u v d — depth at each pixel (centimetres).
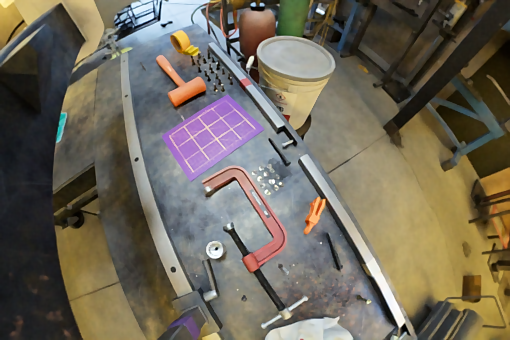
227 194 40.8
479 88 107.4
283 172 42.8
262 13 69.6
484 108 88.0
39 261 6.7
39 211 8.5
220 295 32.1
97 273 109.5
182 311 27.7
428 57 133.5
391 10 122.5
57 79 14.5
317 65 58.4
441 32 98.0
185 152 44.6
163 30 258.0
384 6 126.3
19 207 6.7
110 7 135.7
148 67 61.0
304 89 60.0
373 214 132.1
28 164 8.6
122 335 89.9
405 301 99.3
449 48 116.2
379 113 176.3
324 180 39.4
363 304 30.0
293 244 36.4
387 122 159.0
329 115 171.6
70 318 6.6
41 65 8.7
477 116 99.0
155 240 34.6
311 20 165.8
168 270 32.2
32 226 7.3
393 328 26.3
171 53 64.3
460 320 57.7
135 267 33.5
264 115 48.8
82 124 50.4
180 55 63.1
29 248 6.4
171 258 33.2
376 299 30.2
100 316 94.0
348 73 202.7
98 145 46.4
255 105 51.0
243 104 51.2
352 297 31.0
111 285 107.6
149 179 40.9
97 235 122.8
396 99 182.4
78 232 122.1
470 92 96.5
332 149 156.0
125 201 39.7
